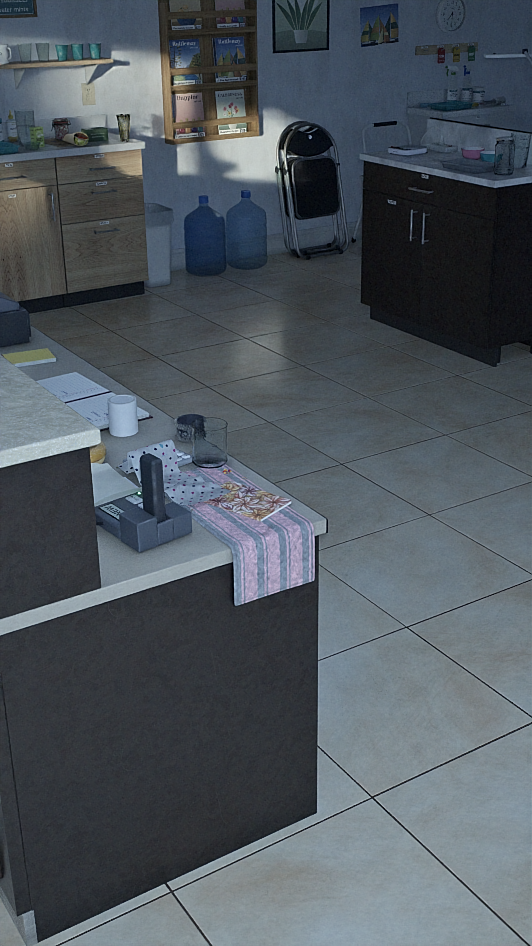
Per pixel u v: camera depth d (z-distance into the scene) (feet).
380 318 20.031
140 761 7.325
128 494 7.603
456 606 11.175
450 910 7.598
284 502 7.648
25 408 6.522
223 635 7.339
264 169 24.108
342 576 11.750
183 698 7.339
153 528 7.067
